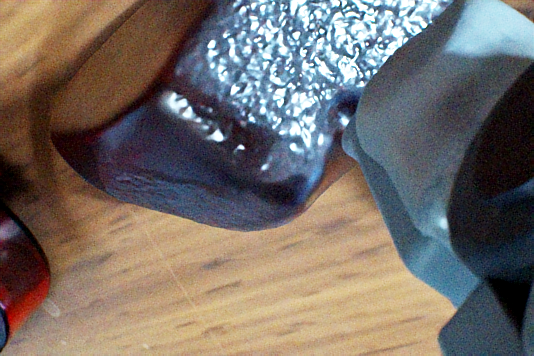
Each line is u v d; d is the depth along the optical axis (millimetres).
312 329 188
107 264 206
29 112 188
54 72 177
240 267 187
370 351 184
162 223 190
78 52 172
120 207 193
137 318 213
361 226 166
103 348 227
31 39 175
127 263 203
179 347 213
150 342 217
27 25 174
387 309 175
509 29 59
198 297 199
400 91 60
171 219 188
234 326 199
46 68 177
